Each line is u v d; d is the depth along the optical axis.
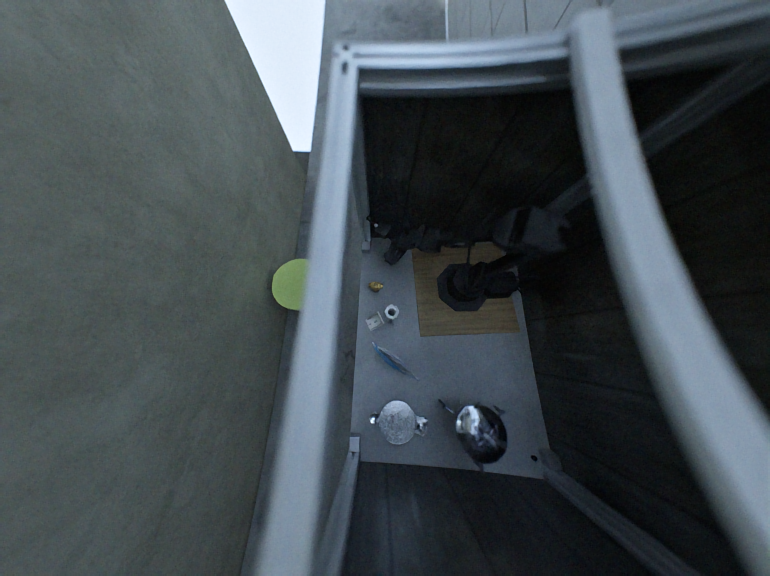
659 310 0.220
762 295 0.378
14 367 0.487
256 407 1.274
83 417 0.577
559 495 0.645
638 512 0.524
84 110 0.575
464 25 1.942
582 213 0.634
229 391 1.043
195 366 0.852
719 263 0.411
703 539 0.448
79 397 0.567
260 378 1.301
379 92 0.380
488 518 0.532
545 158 0.543
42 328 0.510
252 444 1.257
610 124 0.283
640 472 0.512
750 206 0.393
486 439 0.581
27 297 0.493
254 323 1.219
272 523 0.192
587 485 0.621
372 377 0.793
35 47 0.528
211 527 1.014
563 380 0.675
